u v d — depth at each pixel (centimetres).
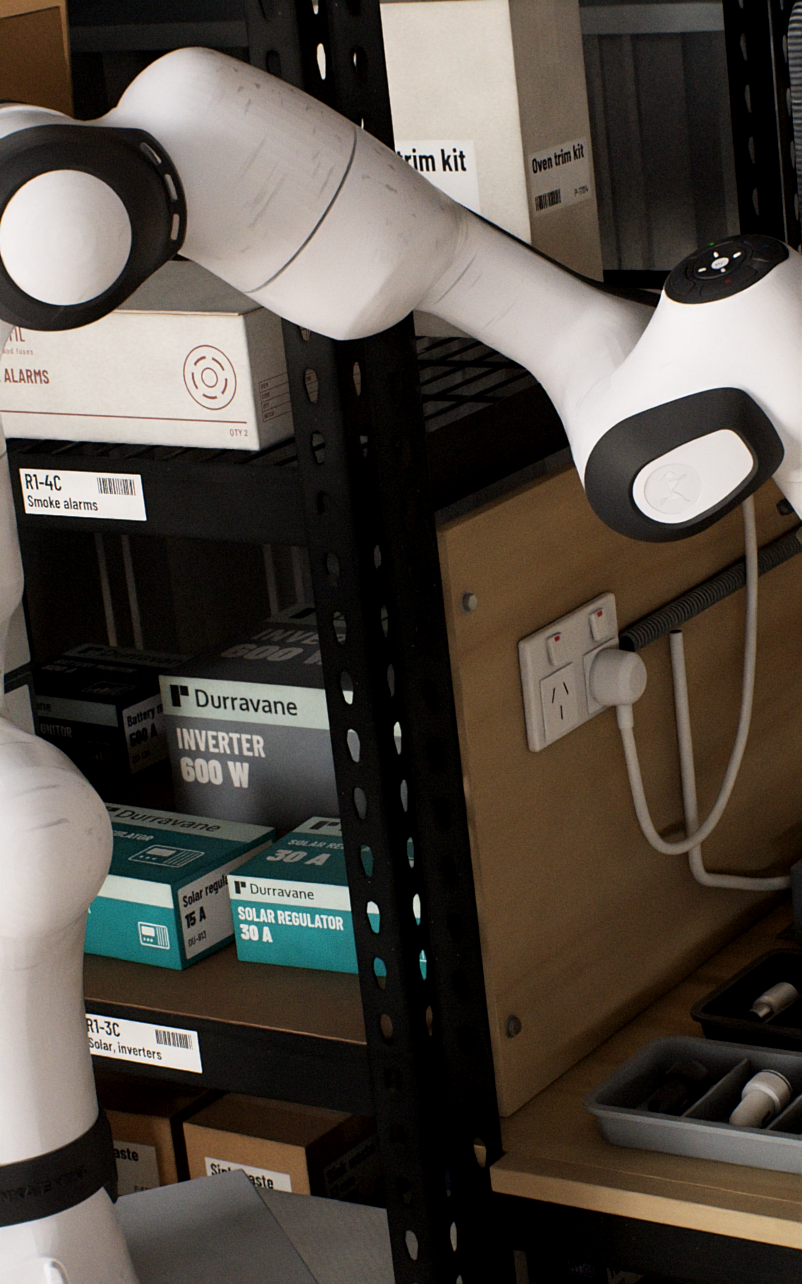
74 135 167.8
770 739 245.9
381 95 194.2
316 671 257.1
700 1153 208.6
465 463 215.1
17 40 234.7
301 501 206.6
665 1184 206.3
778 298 183.2
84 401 218.1
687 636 234.0
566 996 223.2
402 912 212.1
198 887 233.4
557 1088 221.7
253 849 238.1
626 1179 207.5
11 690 252.8
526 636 215.6
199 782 261.9
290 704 254.7
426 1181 217.3
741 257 184.8
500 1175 211.1
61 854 172.2
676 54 284.8
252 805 259.7
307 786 256.2
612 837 227.0
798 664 248.9
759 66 244.8
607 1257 211.2
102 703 272.3
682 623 230.1
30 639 254.6
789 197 245.5
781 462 187.7
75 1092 184.7
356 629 206.9
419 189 179.8
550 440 223.9
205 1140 280.0
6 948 175.5
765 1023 220.9
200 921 233.9
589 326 194.8
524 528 214.5
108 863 175.7
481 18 230.2
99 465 214.7
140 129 170.4
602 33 280.1
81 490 216.0
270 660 261.3
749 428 185.2
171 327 212.1
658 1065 219.5
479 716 211.4
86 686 277.3
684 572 233.0
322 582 207.3
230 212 174.9
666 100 286.6
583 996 225.1
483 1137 213.5
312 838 236.9
